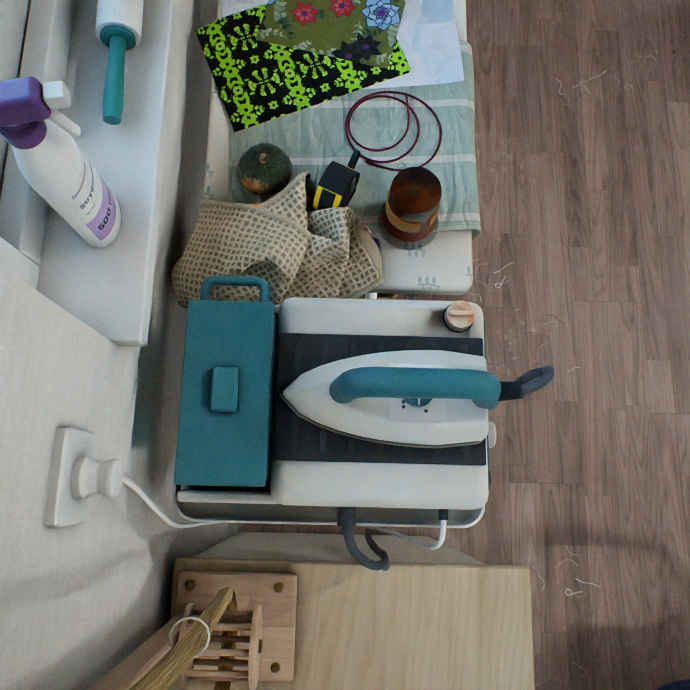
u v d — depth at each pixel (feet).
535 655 5.393
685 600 5.509
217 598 2.611
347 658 3.137
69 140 1.972
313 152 3.170
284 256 2.815
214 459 2.439
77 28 2.636
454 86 3.255
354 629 3.167
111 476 1.928
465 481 2.541
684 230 6.282
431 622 3.180
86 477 1.930
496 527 5.622
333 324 2.678
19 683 1.694
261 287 2.676
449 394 2.178
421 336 2.672
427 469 2.550
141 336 2.356
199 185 3.796
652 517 5.661
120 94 2.459
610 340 6.020
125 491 2.548
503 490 5.694
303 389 2.459
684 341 6.028
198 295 2.910
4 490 1.587
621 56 6.714
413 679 3.120
